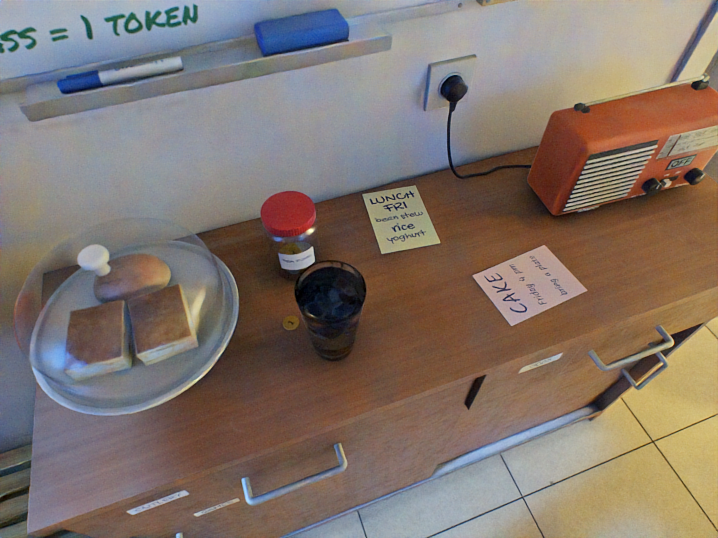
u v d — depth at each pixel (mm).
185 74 539
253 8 572
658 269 763
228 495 704
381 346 683
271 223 661
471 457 1321
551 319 708
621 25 810
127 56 565
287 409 628
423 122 824
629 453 1405
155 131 665
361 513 1314
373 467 972
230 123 696
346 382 650
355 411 625
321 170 828
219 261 681
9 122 589
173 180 738
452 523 1297
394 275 760
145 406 552
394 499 1335
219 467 593
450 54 736
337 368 663
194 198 779
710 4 844
